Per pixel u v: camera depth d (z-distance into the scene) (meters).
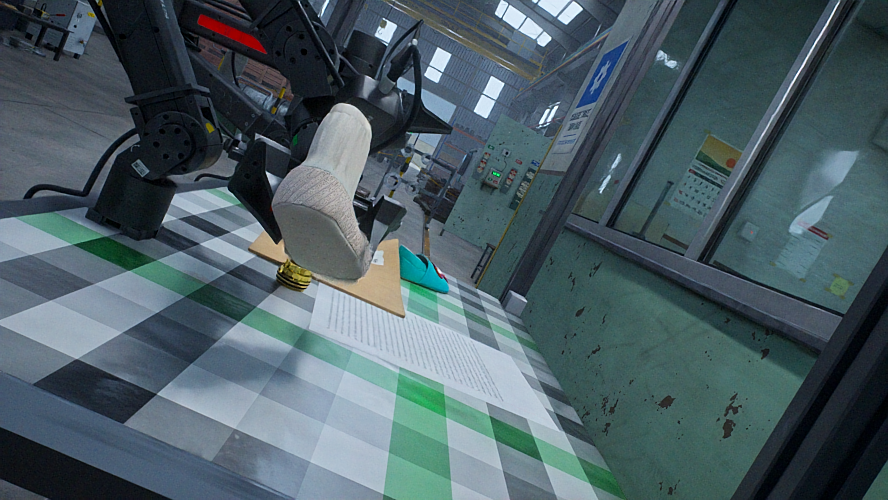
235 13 0.800
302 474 0.336
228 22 0.917
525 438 0.556
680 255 1.318
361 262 0.435
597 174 3.108
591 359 1.415
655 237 2.735
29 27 7.276
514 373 0.749
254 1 0.524
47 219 0.498
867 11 2.926
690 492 0.872
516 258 2.681
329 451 0.372
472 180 8.792
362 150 0.434
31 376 0.303
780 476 0.350
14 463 0.314
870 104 3.108
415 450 0.428
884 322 0.322
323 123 0.420
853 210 3.196
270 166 0.453
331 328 0.581
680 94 1.843
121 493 0.319
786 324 0.812
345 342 0.564
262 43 0.531
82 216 0.542
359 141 0.427
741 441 0.823
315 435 0.382
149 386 0.344
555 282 1.966
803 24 3.027
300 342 0.512
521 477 0.472
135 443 0.304
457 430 0.498
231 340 0.452
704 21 3.005
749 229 3.143
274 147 0.454
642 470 1.010
